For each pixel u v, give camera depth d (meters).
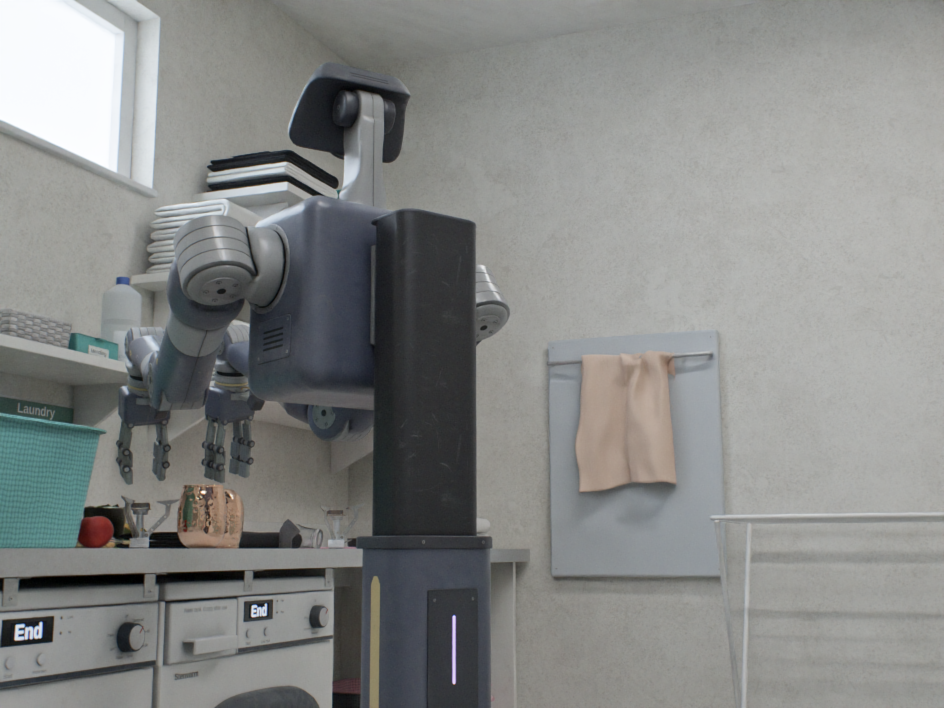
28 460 1.817
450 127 3.999
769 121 3.595
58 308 2.660
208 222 1.556
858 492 3.331
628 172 3.737
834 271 3.453
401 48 4.000
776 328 3.488
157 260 2.916
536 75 3.911
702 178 3.645
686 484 3.481
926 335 3.331
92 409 2.658
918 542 3.253
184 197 3.148
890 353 3.359
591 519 3.570
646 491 3.522
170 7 3.144
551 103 3.874
